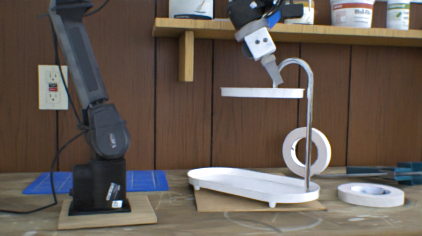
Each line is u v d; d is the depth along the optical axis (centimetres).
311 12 108.7
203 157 119.9
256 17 80.9
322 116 125.5
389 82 128.5
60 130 112.2
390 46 127.6
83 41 68.6
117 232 65.7
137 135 116.0
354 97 126.8
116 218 68.6
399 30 106.0
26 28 108.6
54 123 111.8
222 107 119.7
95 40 112.0
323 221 72.9
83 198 71.4
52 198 84.8
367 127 128.4
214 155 120.4
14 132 110.2
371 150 129.3
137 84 114.9
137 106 115.4
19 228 66.7
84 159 113.9
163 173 110.0
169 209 78.6
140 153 116.6
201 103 118.5
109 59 113.0
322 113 125.4
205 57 117.7
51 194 87.9
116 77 113.7
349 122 127.2
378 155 129.9
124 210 71.7
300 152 125.1
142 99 115.5
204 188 93.5
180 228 68.0
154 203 82.4
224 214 76.0
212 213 76.5
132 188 93.2
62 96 111.2
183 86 117.2
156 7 114.1
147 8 113.7
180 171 114.4
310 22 108.7
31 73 109.7
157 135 117.0
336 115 126.3
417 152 132.2
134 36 113.7
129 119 115.3
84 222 66.6
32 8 108.5
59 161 112.8
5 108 109.3
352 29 103.7
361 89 127.0
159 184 97.5
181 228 68.1
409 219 74.9
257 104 121.5
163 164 118.0
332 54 124.4
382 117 129.1
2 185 95.0
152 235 64.6
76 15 67.5
